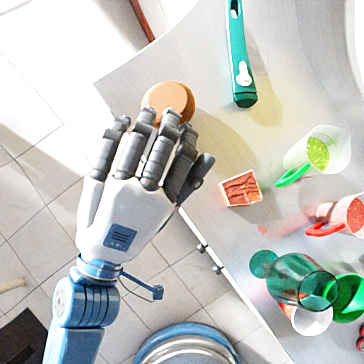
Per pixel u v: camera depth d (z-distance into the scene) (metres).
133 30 1.186
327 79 0.471
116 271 0.377
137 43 1.195
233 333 1.576
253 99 0.457
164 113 0.327
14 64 1.155
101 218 0.320
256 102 0.484
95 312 0.370
